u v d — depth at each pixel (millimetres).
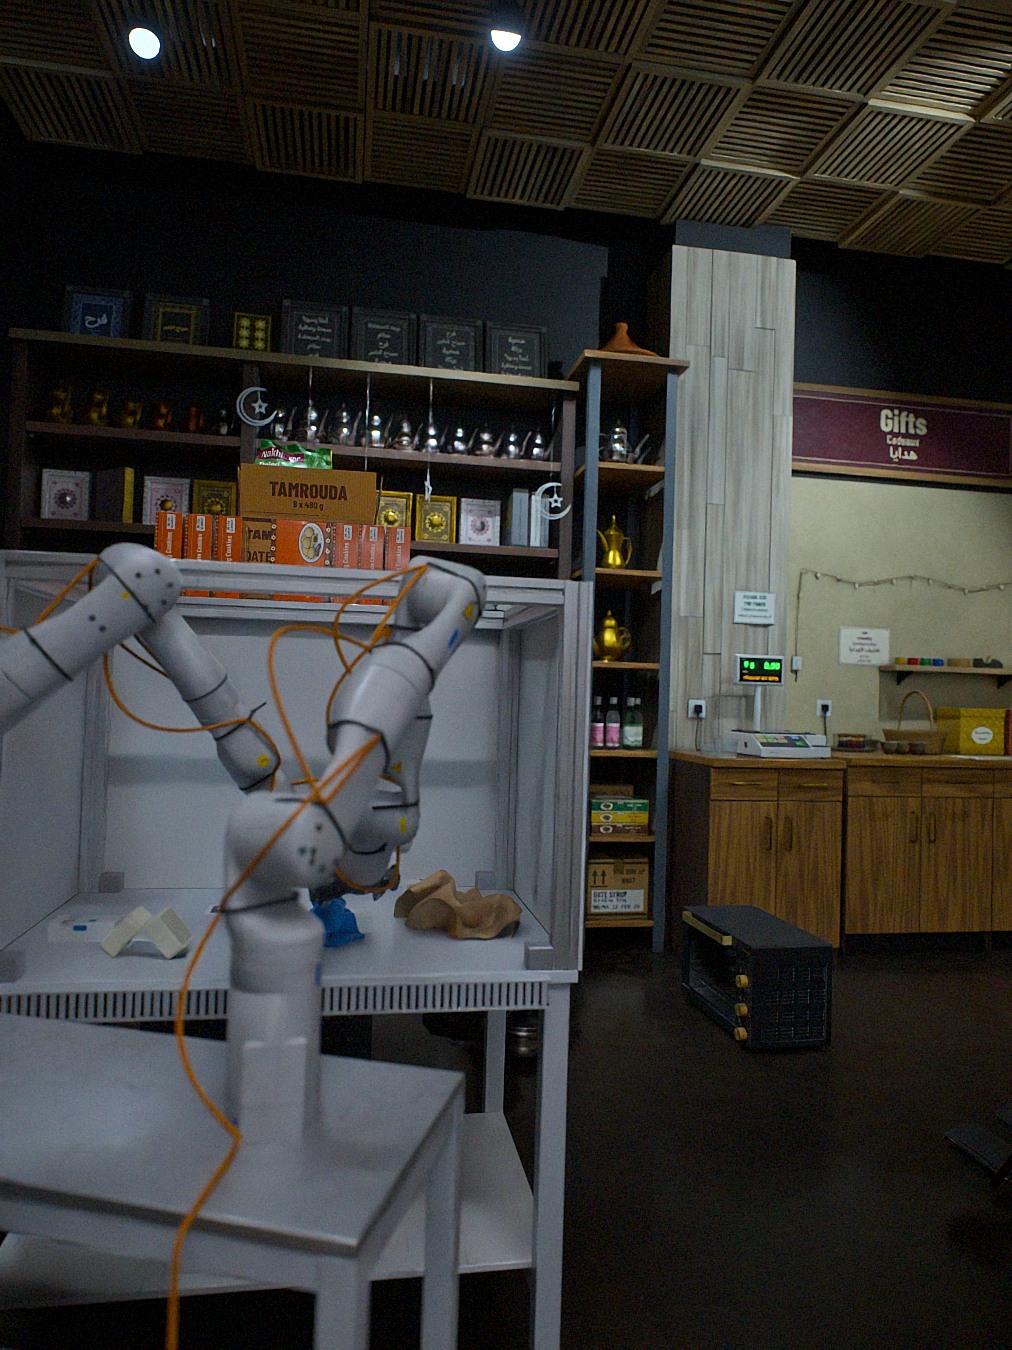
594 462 3940
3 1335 1521
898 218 4166
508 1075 2623
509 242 4448
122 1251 747
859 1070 2736
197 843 1857
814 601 4709
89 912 1634
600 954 3889
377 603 2023
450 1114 967
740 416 4247
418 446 4260
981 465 4885
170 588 1142
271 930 861
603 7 2955
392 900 1800
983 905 4097
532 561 4269
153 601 1132
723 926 3086
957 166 3802
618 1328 1583
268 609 1861
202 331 4123
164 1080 975
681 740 4165
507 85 3373
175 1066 1011
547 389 4101
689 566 4191
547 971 1369
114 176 4115
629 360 3928
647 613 4401
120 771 1834
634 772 4505
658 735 3968
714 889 3645
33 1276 1332
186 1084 966
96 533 3850
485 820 1961
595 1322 1597
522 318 4453
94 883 1784
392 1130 879
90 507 3983
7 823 1398
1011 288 4963
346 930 1525
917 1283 1732
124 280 4114
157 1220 739
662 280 4340
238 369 3928
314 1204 749
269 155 3940
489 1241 1451
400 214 4352
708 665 4197
